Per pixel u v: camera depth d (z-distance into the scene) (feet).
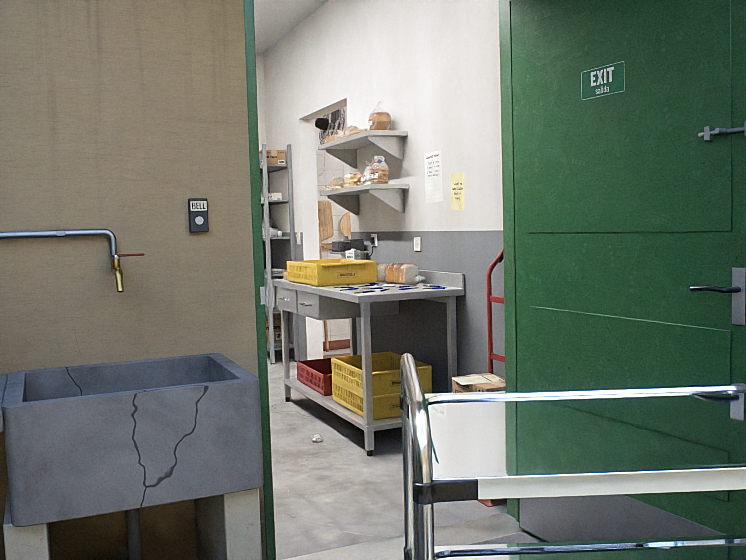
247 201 8.301
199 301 8.150
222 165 8.167
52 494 6.045
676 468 3.426
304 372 16.943
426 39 14.690
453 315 13.949
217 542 7.162
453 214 14.142
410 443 5.110
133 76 7.739
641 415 4.471
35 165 7.412
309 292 15.378
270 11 20.083
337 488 11.841
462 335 14.097
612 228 8.202
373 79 17.045
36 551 6.140
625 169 7.985
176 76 7.914
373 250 17.594
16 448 5.919
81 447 6.117
